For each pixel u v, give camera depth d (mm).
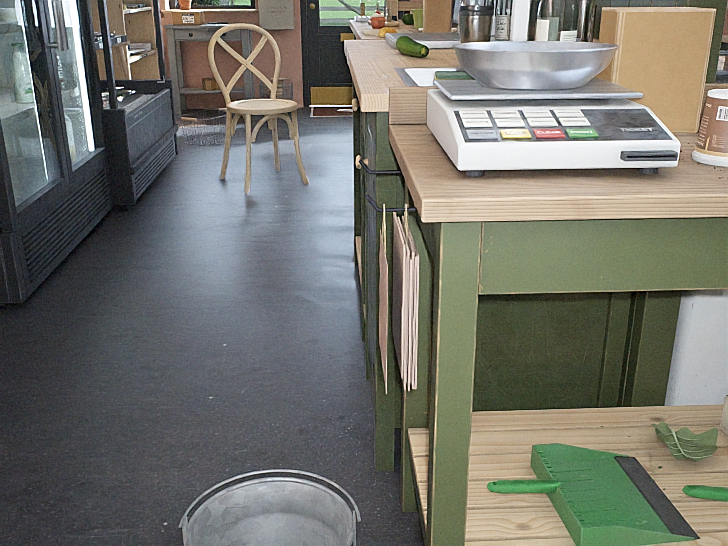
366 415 2083
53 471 1850
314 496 1365
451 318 1056
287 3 6789
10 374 2309
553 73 1153
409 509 1698
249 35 6867
